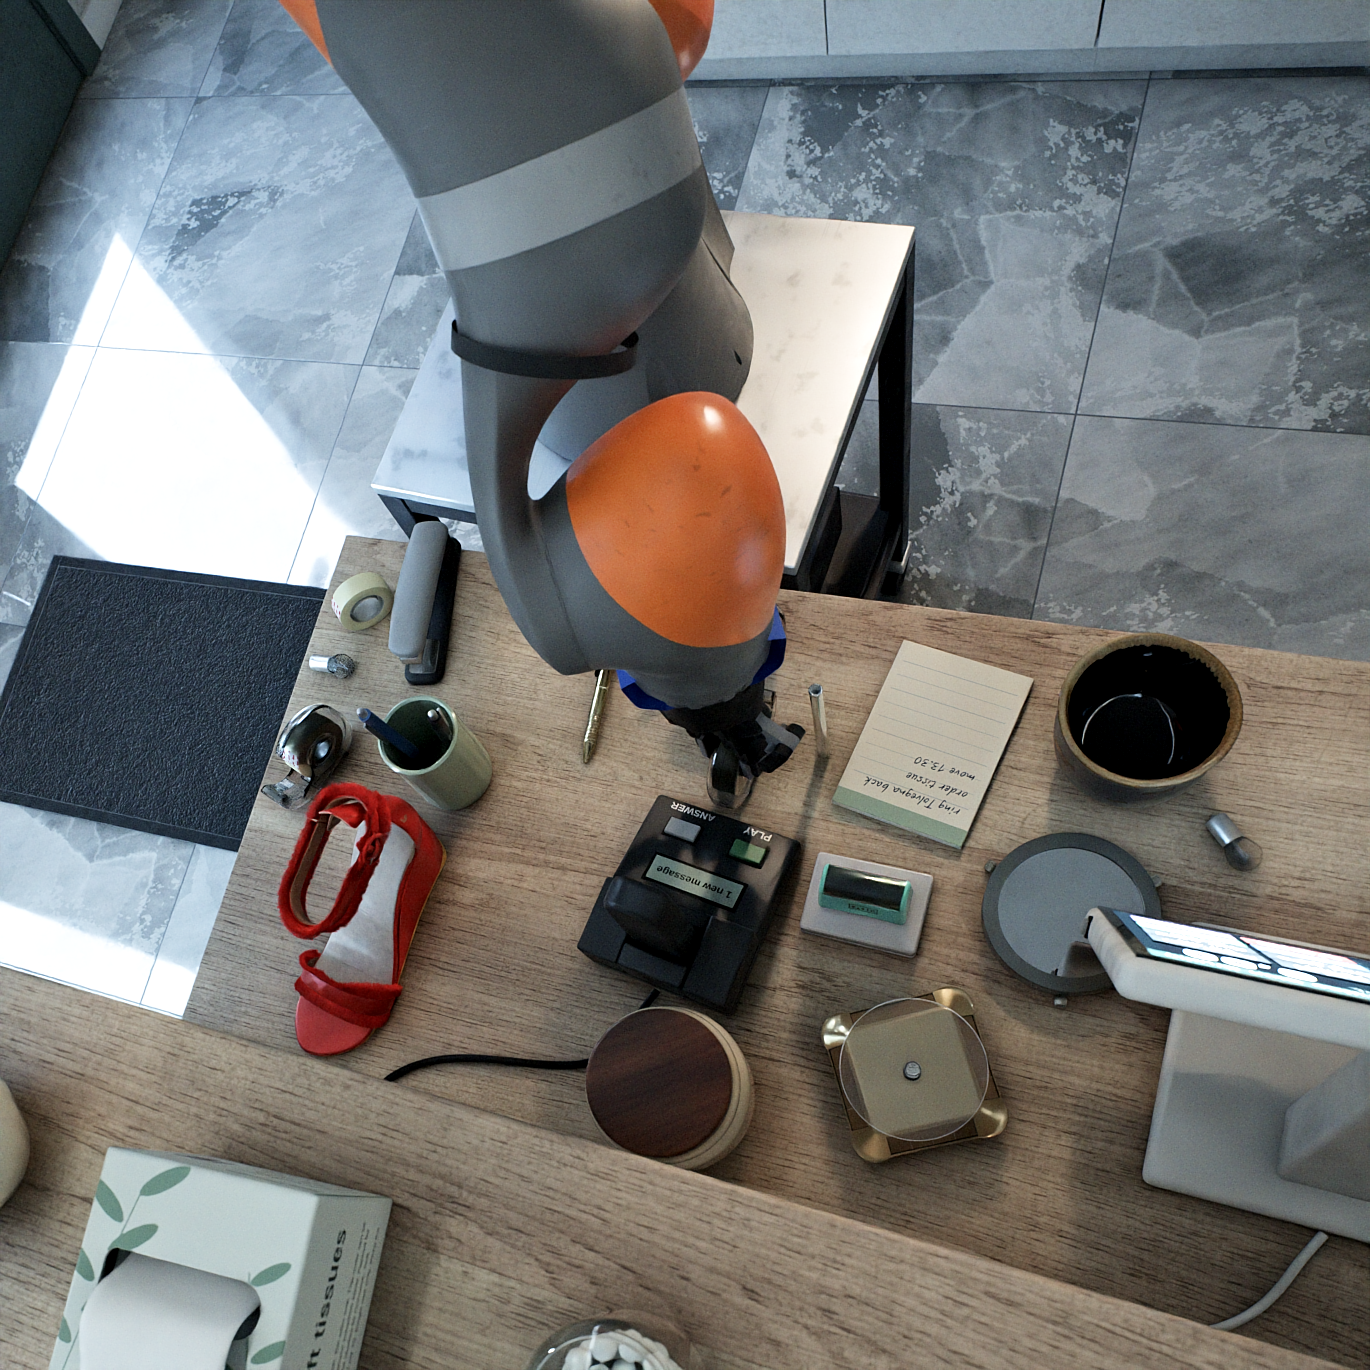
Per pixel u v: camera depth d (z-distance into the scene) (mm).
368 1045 1039
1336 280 1727
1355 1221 788
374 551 1175
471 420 633
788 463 1134
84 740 2141
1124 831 910
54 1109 718
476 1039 1013
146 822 2056
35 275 2511
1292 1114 796
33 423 2398
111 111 2580
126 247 2456
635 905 816
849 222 1185
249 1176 588
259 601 2112
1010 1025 897
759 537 623
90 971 2018
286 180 2377
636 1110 836
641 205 545
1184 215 1819
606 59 520
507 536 653
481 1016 1017
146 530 2240
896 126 2007
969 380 1848
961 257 1908
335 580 1179
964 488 1804
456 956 1038
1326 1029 579
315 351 2238
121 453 2309
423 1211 638
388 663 1137
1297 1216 798
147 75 2578
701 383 1129
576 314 566
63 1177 704
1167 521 1704
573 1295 604
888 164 1992
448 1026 1023
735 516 611
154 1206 582
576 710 1068
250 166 2416
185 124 2503
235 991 1090
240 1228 566
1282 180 1790
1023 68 1957
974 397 1838
